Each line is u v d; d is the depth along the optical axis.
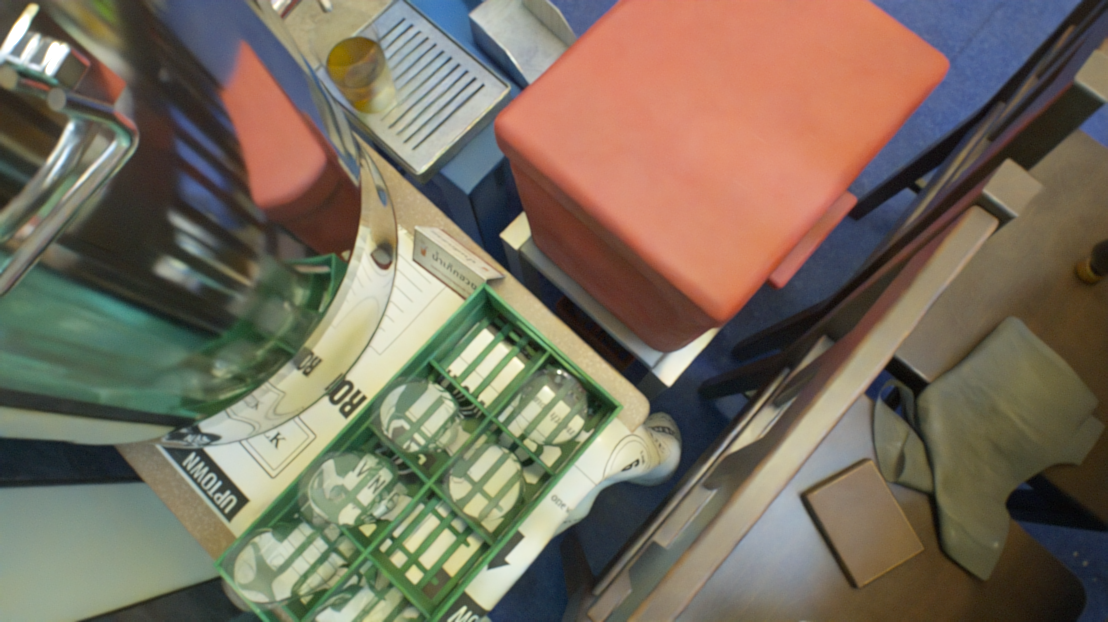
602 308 0.854
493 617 1.113
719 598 0.703
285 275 0.445
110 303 0.318
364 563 0.590
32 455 0.584
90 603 0.501
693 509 0.588
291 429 0.635
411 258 0.671
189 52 0.299
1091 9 0.685
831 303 0.790
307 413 0.639
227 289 0.392
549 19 0.798
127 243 0.303
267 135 0.379
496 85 0.769
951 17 1.394
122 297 0.322
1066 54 0.565
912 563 0.709
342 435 0.563
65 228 0.251
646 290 0.628
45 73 0.217
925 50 0.603
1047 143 0.414
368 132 0.754
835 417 0.332
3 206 0.237
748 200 0.568
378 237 0.607
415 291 0.663
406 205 0.692
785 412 0.399
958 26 1.389
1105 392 0.753
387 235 0.640
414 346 0.653
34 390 0.335
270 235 0.408
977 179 0.479
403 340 0.655
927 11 1.398
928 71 0.598
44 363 0.318
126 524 0.622
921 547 0.697
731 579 0.707
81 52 0.238
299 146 0.423
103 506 0.616
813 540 0.716
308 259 0.467
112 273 0.306
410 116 0.760
